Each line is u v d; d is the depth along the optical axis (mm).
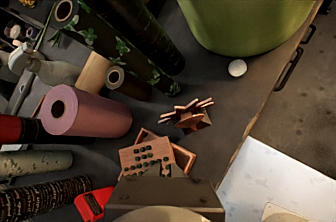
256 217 475
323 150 1079
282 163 471
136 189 134
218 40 398
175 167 231
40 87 706
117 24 292
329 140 1075
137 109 540
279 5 288
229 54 444
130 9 279
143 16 306
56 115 401
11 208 366
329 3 1077
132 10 283
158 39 364
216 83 468
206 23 351
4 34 961
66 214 581
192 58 500
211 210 113
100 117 426
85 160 583
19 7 825
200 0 290
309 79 1150
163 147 450
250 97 435
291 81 1184
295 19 366
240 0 268
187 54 507
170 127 496
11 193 381
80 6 202
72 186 500
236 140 433
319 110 1111
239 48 401
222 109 454
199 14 336
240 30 336
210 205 116
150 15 323
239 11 289
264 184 479
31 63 494
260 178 484
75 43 670
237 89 447
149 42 353
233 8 284
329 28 1148
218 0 273
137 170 467
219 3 279
